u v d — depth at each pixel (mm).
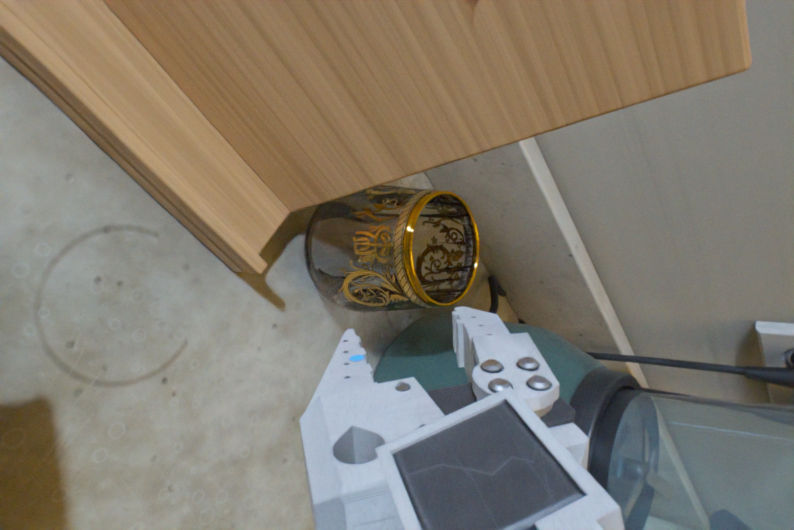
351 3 226
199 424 308
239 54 258
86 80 249
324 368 378
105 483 269
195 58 265
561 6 208
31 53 220
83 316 262
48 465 251
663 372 579
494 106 248
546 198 417
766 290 418
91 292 264
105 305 269
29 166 244
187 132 286
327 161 296
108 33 255
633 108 347
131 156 256
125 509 277
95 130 253
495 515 83
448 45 231
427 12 222
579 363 358
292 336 357
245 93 274
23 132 242
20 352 242
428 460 98
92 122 246
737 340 481
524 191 421
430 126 264
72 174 257
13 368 240
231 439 324
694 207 387
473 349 162
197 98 284
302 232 362
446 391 149
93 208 265
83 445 262
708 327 485
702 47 207
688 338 512
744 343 480
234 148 306
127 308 278
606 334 529
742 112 315
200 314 308
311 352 369
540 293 525
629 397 336
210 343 313
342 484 110
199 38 256
